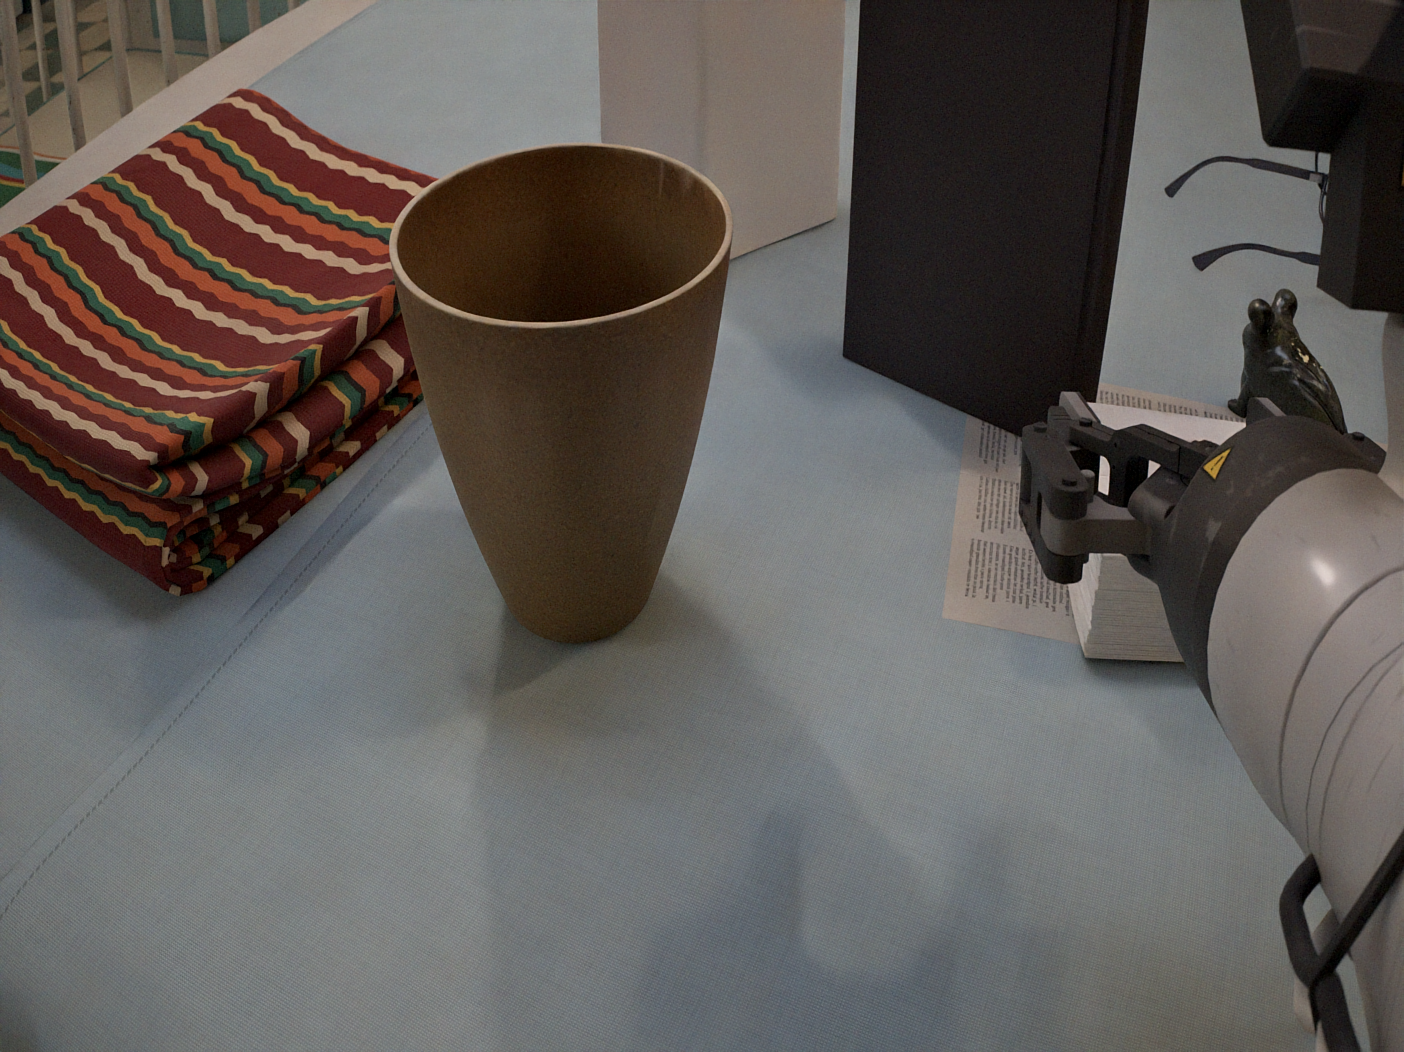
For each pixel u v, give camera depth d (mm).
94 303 750
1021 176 642
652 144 839
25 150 1221
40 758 534
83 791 522
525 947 478
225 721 558
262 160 883
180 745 547
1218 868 500
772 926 486
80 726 553
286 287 777
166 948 462
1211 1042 442
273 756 544
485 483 527
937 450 703
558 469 511
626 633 601
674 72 790
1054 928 483
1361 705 239
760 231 857
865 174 703
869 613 610
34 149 1655
